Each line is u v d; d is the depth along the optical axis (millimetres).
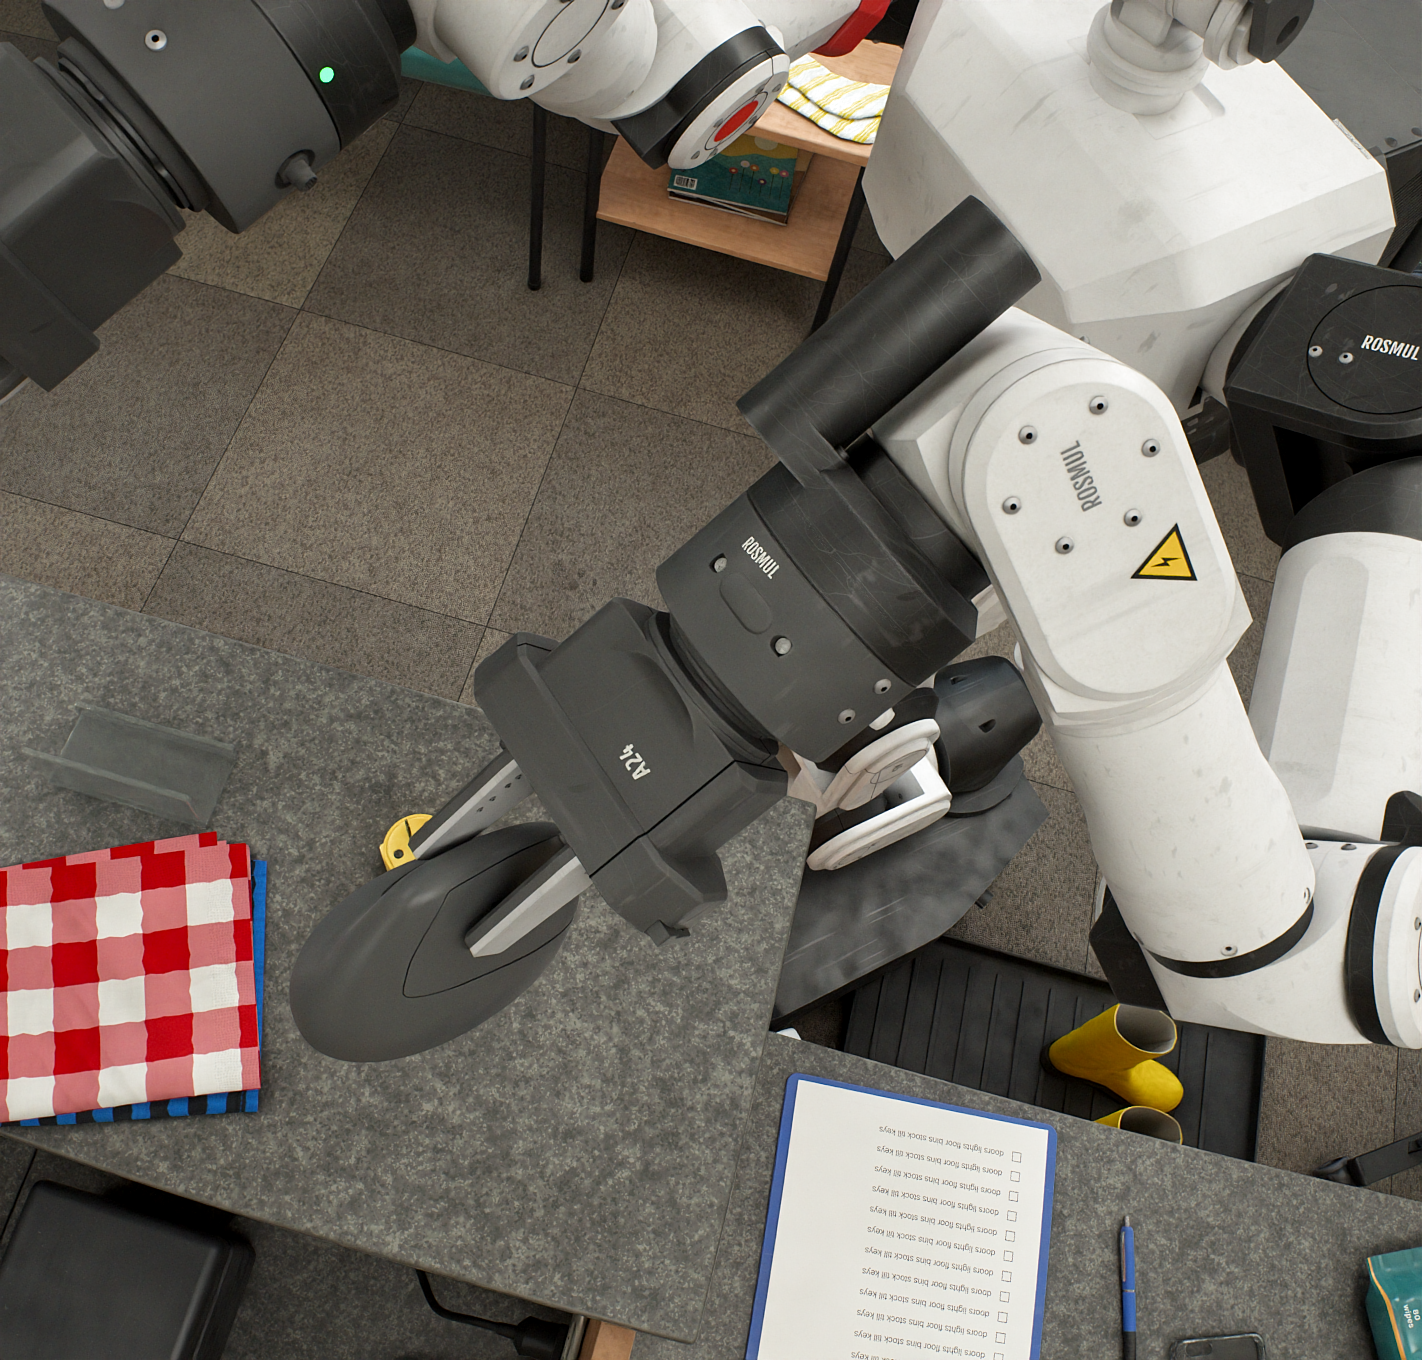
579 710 446
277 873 772
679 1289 697
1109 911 547
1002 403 367
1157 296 649
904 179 769
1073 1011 1885
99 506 2074
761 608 404
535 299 2365
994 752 1703
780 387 405
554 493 2185
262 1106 714
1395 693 547
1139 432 368
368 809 796
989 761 1709
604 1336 709
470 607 2070
